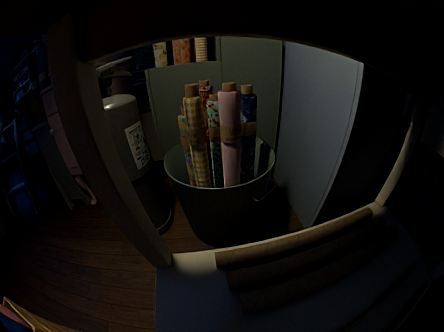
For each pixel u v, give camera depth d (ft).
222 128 1.331
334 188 1.648
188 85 1.146
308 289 0.869
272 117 2.565
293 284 0.910
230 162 1.502
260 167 2.247
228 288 1.051
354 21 0.414
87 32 0.300
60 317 0.643
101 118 0.554
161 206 2.113
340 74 1.165
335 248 1.110
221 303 0.944
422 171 1.083
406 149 1.122
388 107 1.139
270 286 0.945
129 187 0.794
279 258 1.253
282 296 0.850
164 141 2.458
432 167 0.900
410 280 0.643
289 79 2.104
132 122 1.424
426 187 1.006
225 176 1.633
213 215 1.597
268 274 1.018
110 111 1.168
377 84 0.976
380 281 0.812
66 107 0.392
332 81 1.302
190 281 1.094
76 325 0.696
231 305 0.929
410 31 0.229
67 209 2.446
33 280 0.820
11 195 1.456
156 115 2.198
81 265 1.525
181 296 0.976
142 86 3.413
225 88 1.163
